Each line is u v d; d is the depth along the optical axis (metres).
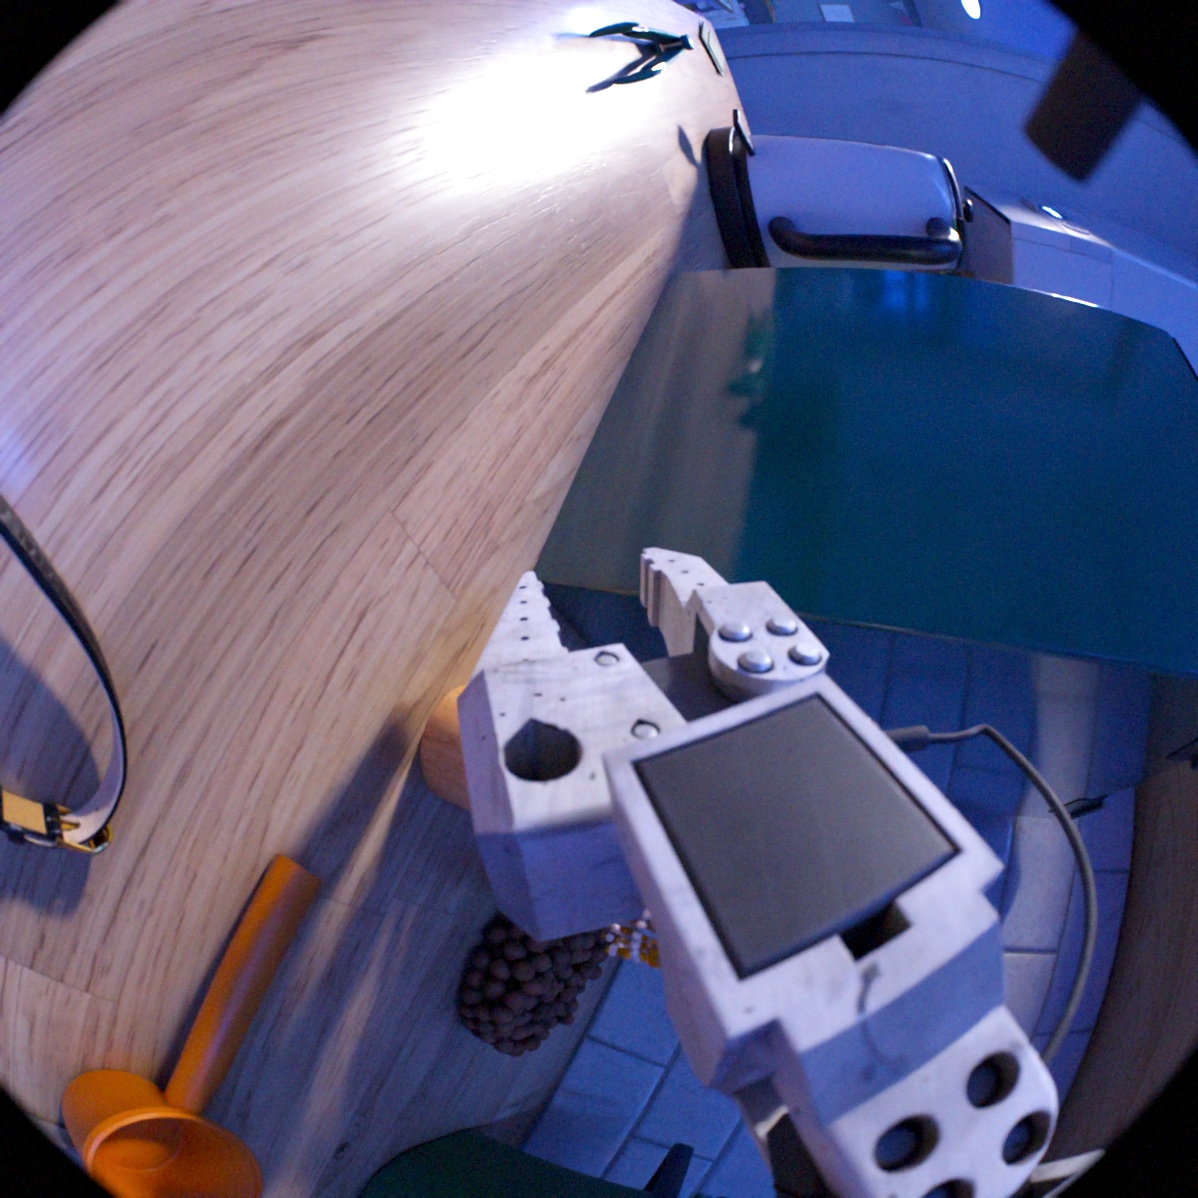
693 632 0.116
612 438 0.226
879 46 0.487
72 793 0.065
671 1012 0.068
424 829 0.167
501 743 0.079
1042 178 0.535
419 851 0.166
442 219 0.133
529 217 0.167
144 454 0.078
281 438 0.108
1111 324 0.144
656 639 0.215
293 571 0.117
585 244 0.203
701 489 0.194
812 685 0.063
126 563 0.078
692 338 0.242
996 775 0.227
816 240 0.302
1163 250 0.319
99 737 0.073
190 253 0.072
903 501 0.158
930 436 0.165
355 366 0.122
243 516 0.103
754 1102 0.051
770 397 0.203
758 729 0.058
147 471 0.079
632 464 0.213
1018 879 0.284
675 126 0.271
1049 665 0.119
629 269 0.240
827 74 0.628
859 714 0.057
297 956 0.118
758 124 0.824
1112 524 0.116
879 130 0.696
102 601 0.074
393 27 0.083
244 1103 0.085
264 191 0.082
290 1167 0.089
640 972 0.361
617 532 0.199
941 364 0.177
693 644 0.117
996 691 0.147
